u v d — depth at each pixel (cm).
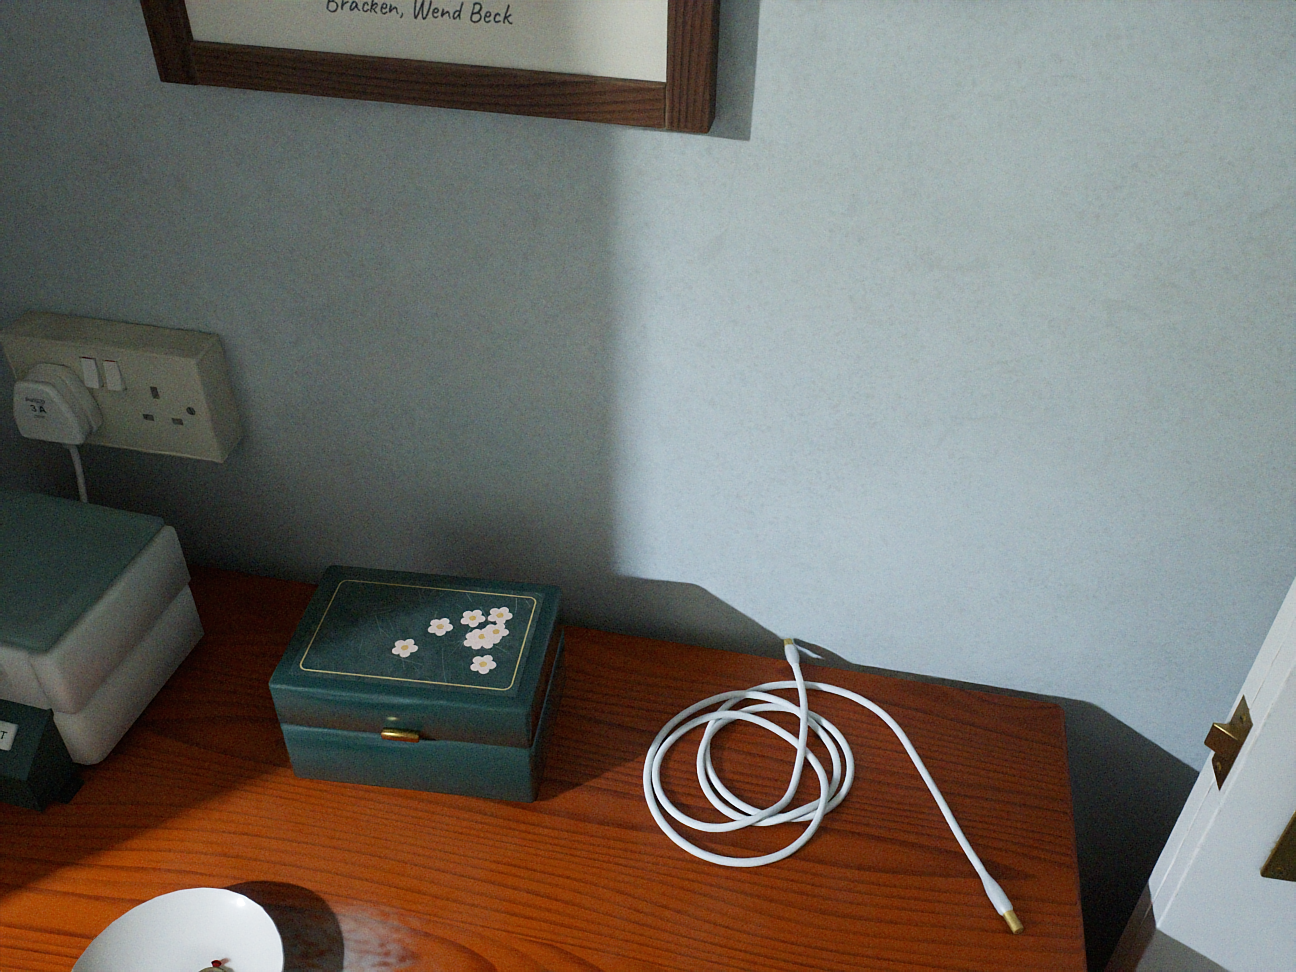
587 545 84.7
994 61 58.6
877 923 68.0
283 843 71.5
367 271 74.1
